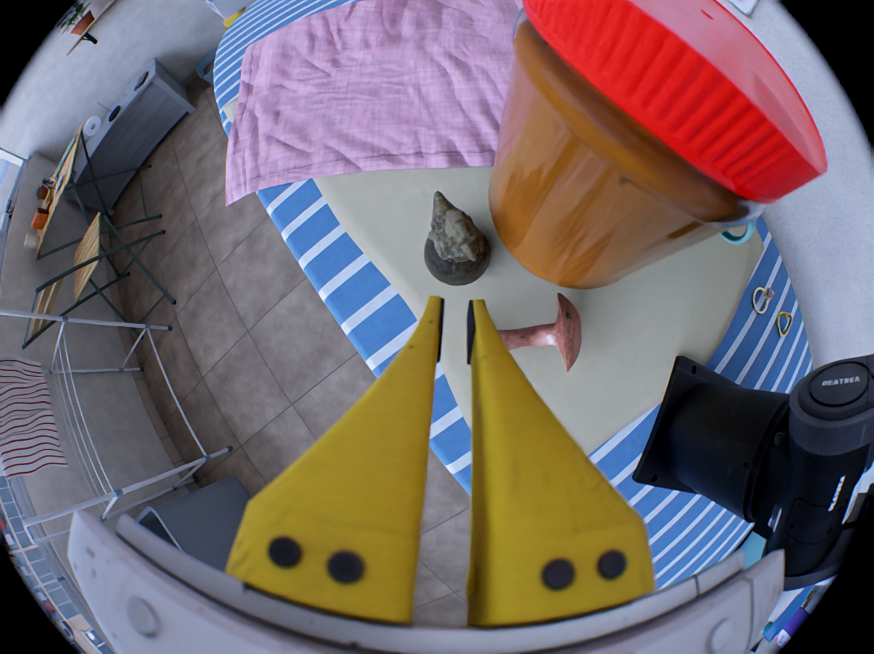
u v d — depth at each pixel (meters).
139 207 1.254
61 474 0.419
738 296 0.150
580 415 0.159
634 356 0.158
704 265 0.155
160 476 0.679
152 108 0.992
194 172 1.210
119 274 1.231
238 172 0.191
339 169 0.178
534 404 0.056
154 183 1.251
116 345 1.075
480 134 0.172
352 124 0.180
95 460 0.639
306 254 0.179
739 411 0.093
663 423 0.148
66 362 0.690
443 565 0.998
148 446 0.977
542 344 0.148
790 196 0.143
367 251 0.175
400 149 0.176
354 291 0.175
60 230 0.796
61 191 0.525
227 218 1.161
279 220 0.183
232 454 1.100
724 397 0.111
